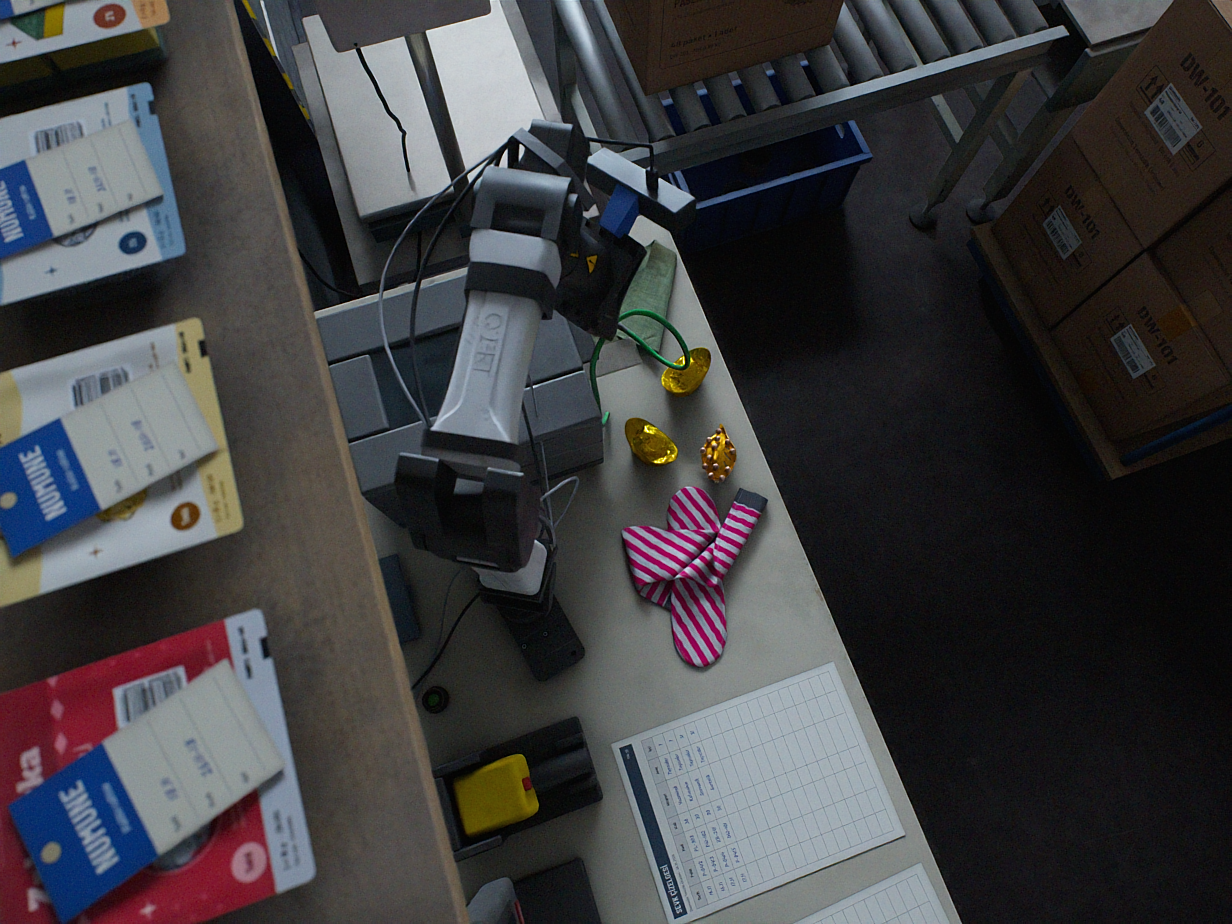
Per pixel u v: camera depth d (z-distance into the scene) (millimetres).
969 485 1922
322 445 445
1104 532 1890
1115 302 1604
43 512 389
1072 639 1813
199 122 510
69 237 437
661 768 917
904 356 2024
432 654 953
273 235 485
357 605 418
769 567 990
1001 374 2012
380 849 383
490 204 573
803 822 901
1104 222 1566
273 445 444
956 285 2088
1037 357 1846
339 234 2115
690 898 876
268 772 354
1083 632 1818
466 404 545
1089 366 1733
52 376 412
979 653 1801
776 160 2196
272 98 1677
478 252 567
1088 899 1652
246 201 492
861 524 1889
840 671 953
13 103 513
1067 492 1919
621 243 739
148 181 447
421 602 972
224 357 460
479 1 1020
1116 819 1699
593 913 859
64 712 363
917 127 2240
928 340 2039
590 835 895
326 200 2014
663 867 885
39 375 412
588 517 1007
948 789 1713
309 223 1848
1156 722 1760
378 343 880
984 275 1940
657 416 1050
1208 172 1318
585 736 927
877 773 918
